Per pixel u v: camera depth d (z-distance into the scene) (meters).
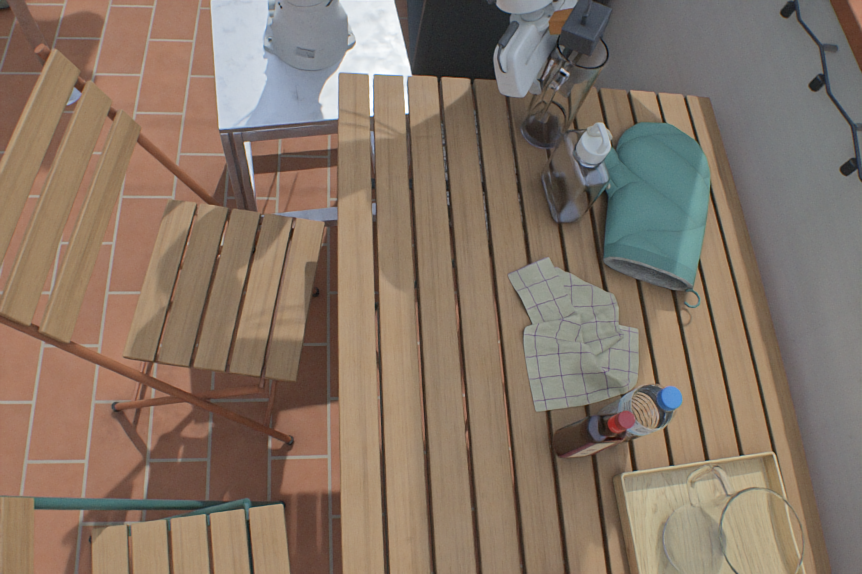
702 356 0.942
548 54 0.899
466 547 0.785
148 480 1.423
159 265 1.145
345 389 0.836
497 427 0.850
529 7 0.803
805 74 0.977
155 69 1.852
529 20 0.854
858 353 0.878
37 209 0.855
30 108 0.844
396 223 0.943
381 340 0.871
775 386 0.944
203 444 1.475
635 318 0.948
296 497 1.465
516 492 0.830
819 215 0.956
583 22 0.810
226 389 1.185
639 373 0.915
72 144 0.913
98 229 0.958
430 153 1.000
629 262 0.975
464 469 0.822
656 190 0.995
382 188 0.962
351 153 0.977
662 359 0.929
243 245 1.188
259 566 0.983
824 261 0.946
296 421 1.532
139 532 0.971
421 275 0.917
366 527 0.775
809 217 0.977
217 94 1.206
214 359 1.098
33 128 0.848
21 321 0.823
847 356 0.899
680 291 0.979
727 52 1.181
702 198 1.014
